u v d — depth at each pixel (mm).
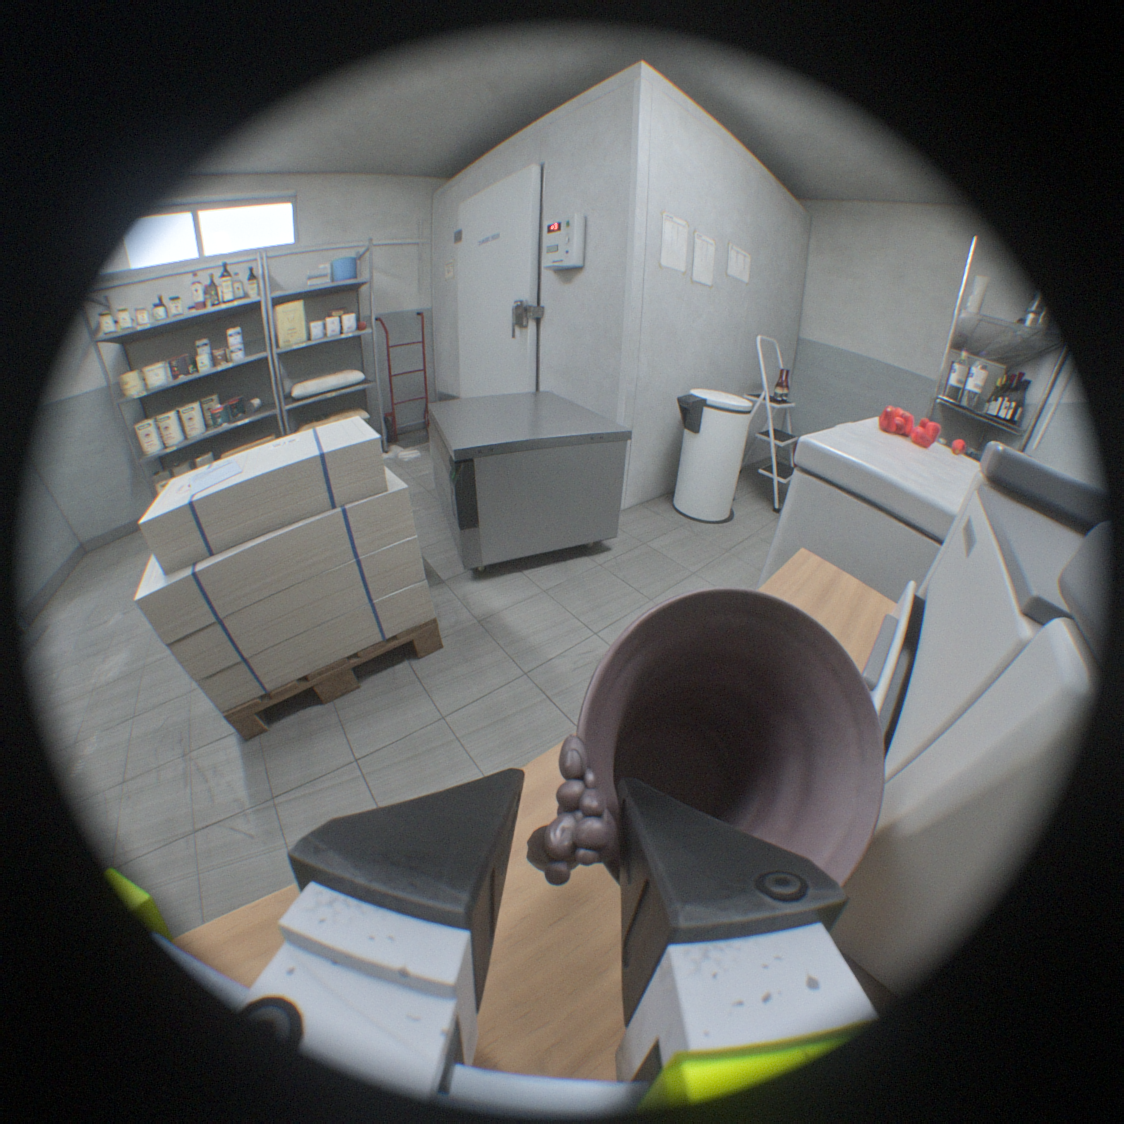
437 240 2474
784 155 1397
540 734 1062
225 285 1492
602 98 965
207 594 684
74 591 1325
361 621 1050
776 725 132
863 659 306
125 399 1345
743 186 1439
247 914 121
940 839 70
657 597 1577
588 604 1532
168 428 1655
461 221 2027
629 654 110
